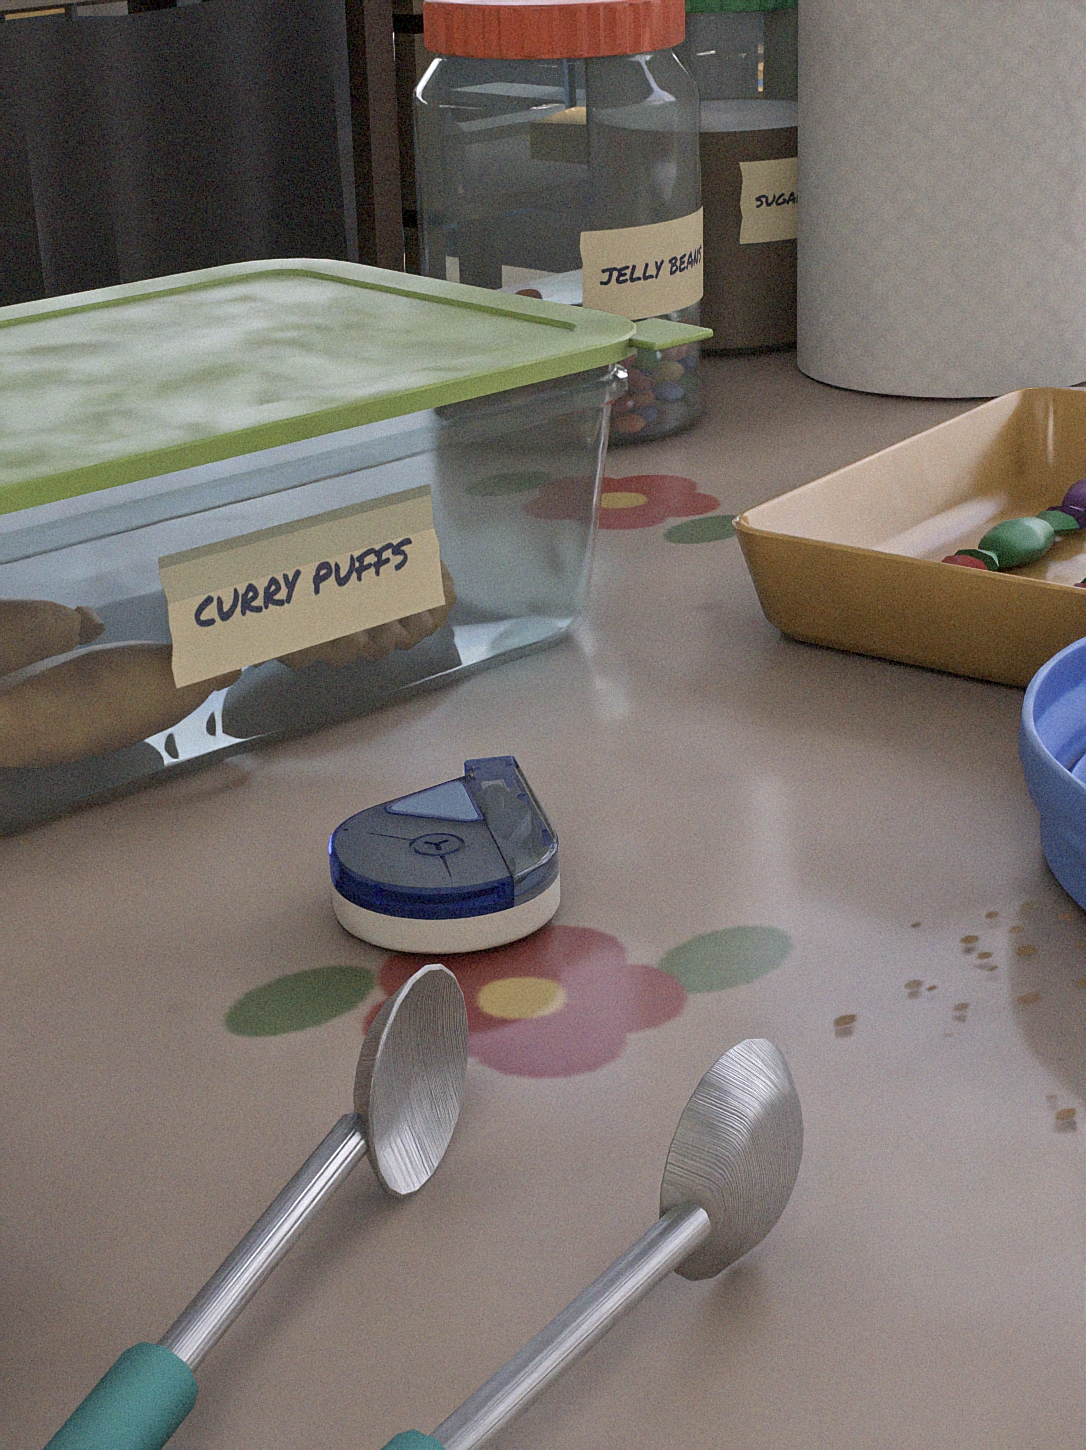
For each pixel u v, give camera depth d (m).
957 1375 0.392
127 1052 0.496
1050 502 0.815
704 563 0.781
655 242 0.887
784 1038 0.494
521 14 0.855
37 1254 0.430
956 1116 0.465
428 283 0.748
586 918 0.547
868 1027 0.498
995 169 0.929
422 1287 0.418
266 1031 0.503
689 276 0.907
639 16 0.863
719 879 0.564
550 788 0.615
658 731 0.649
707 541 0.802
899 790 0.608
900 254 0.947
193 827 0.600
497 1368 0.397
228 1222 0.438
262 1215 0.402
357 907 0.532
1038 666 0.655
